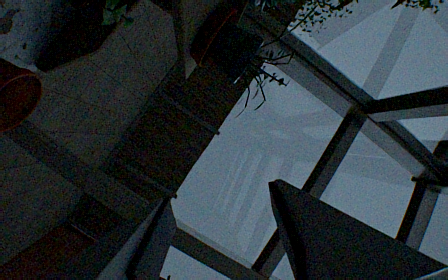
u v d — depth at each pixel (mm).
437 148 840
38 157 611
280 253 725
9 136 597
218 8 426
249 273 704
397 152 799
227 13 420
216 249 693
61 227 4992
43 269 3619
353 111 745
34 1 431
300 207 52
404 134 746
